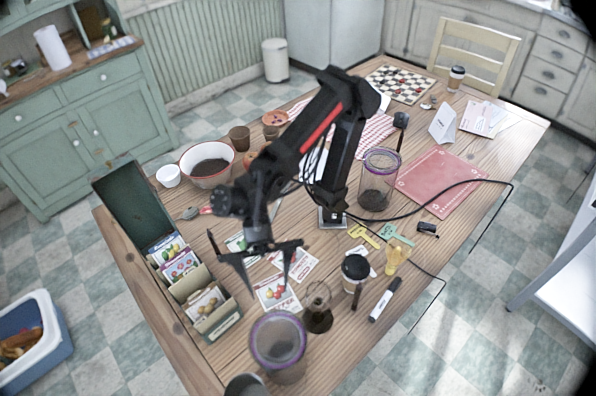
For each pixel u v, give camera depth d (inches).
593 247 50.72
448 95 50.94
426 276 29.23
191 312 25.08
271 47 107.58
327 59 109.55
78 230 75.09
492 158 39.71
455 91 51.29
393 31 114.49
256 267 31.30
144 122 83.14
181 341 26.70
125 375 51.28
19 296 62.79
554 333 49.70
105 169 24.28
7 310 52.26
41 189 72.69
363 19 105.26
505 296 55.84
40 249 71.67
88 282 64.66
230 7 98.89
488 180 36.67
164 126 87.72
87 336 56.35
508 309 53.34
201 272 27.92
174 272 28.10
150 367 52.17
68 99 66.25
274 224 34.87
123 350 54.37
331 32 101.68
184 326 27.80
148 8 81.92
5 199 81.73
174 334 27.17
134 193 28.16
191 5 90.11
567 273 48.12
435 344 51.50
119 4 76.93
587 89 73.21
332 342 25.85
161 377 50.96
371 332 26.14
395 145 42.75
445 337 52.11
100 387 49.86
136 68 73.35
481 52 93.56
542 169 77.91
